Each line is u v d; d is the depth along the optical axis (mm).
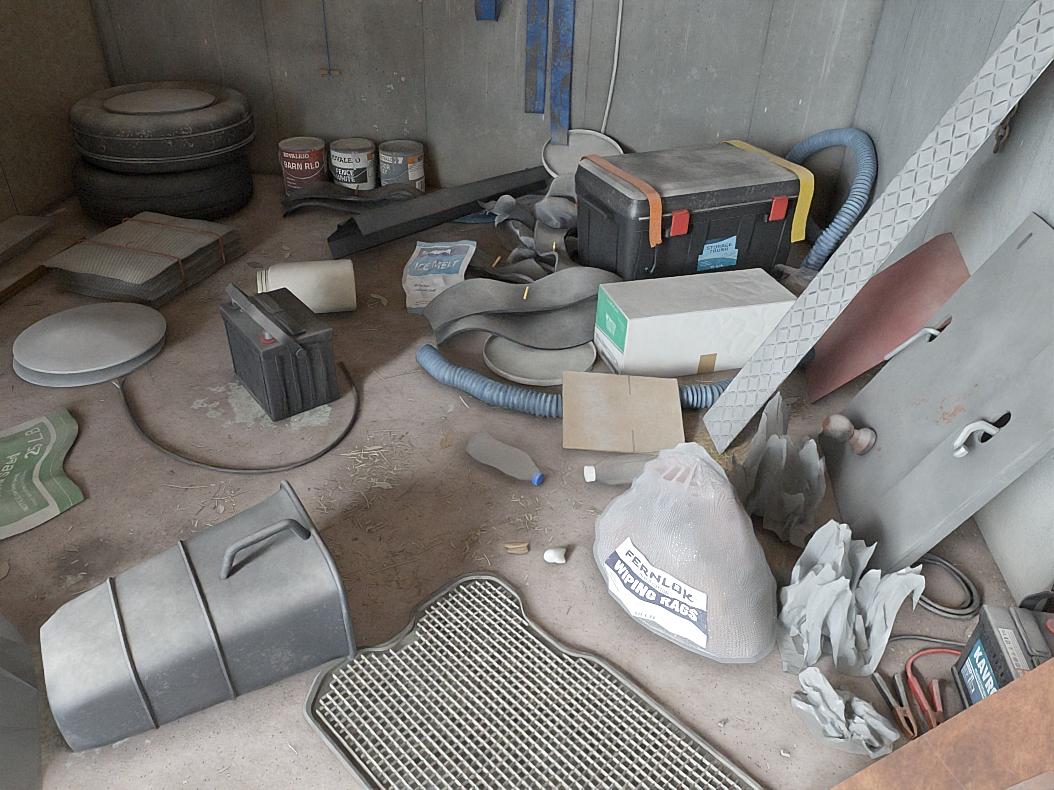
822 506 1618
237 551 1143
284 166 2942
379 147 2934
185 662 1088
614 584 1356
